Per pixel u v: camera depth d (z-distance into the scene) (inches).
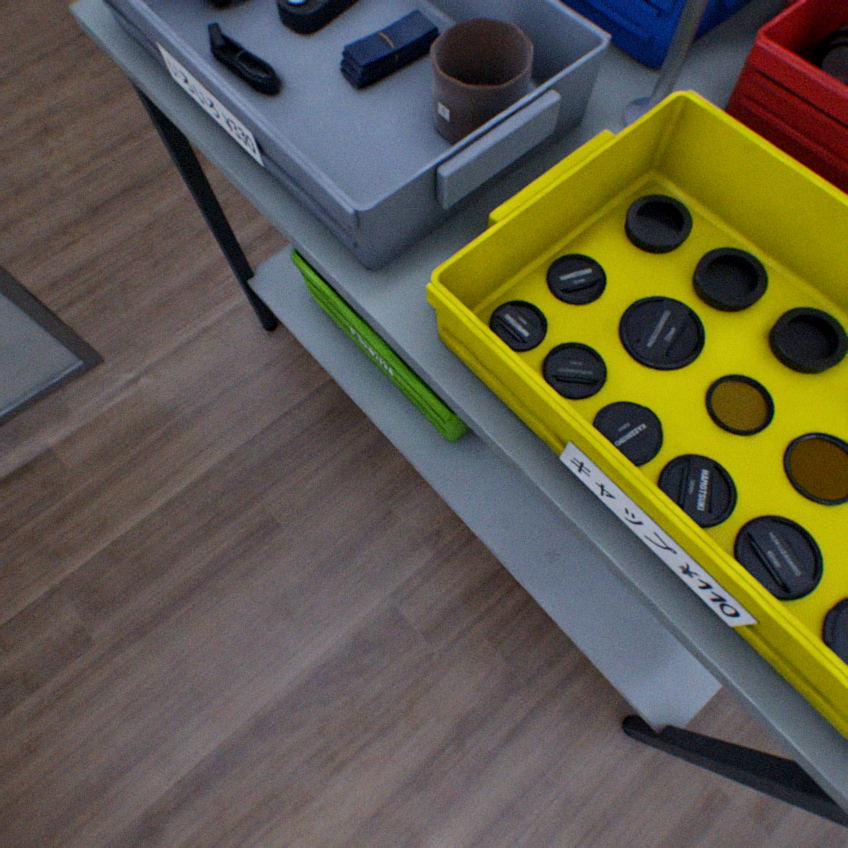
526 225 19.46
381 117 24.64
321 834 39.80
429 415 40.30
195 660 43.97
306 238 22.75
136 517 48.04
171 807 40.56
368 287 21.88
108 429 50.92
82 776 41.36
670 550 16.36
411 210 20.48
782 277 21.36
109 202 60.03
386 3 27.21
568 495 18.85
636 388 19.89
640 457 18.82
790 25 22.46
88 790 41.04
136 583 46.12
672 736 33.09
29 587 46.18
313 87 25.36
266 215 23.94
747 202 20.93
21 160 62.35
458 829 39.73
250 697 42.97
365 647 44.05
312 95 25.19
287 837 39.78
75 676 43.75
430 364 20.66
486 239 18.33
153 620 45.08
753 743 41.20
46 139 63.36
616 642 36.78
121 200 60.09
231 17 27.10
